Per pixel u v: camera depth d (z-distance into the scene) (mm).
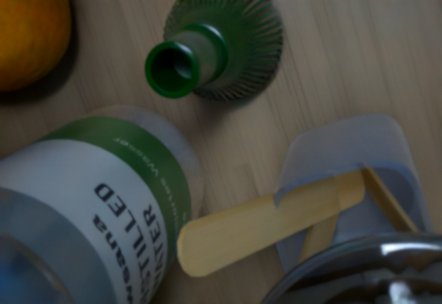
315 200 293
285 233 268
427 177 337
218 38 272
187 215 318
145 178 281
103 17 347
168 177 302
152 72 237
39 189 225
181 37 242
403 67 326
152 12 342
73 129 298
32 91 365
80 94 361
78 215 225
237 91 344
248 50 292
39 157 254
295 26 330
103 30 349
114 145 286
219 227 233
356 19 324
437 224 342
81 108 362
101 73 355
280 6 329
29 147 274
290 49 334
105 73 355
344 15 325
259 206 256
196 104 350
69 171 247
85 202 233
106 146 282
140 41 347
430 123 330
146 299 263
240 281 371
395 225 298
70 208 225
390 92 330
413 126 332
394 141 336
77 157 261
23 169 239
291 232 272
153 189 282
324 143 342
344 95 334
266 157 350
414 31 320
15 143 375
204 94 315
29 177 232
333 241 355
